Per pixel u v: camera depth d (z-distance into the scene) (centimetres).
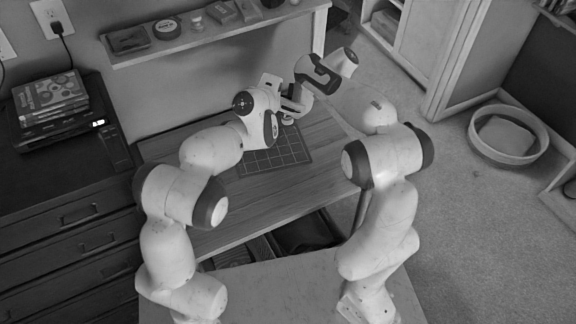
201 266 215.3
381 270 117.4
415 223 237.6
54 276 141.0
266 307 143.7
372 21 328.4
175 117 176.8
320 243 209.1
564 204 236.6
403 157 95.5
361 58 326.6
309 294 146.6
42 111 120.8
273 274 151.0
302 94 141.7
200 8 146.4
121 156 118.7
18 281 133.8
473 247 228.7
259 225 151.4
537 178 257.3
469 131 270.9
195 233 149.3
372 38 337.2
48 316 155.8
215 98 179.6
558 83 255.9
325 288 148.0
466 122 285.6
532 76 269.9
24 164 119.4
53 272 140.2
